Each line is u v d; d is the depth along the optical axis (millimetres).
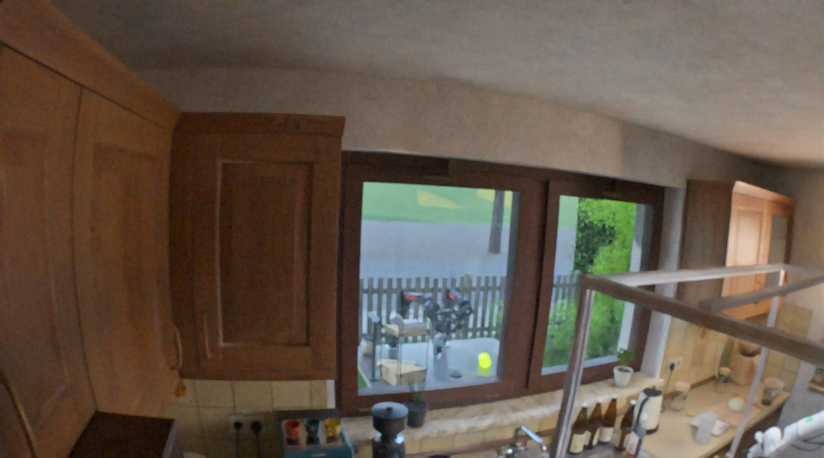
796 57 631
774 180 2260
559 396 2038
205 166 1046
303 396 1543
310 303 1187
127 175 678
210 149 1045
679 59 920
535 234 1939
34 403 301
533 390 2061
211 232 1074
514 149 1697
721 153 2177
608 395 2020
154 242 895
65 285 421
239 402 1465
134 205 735
